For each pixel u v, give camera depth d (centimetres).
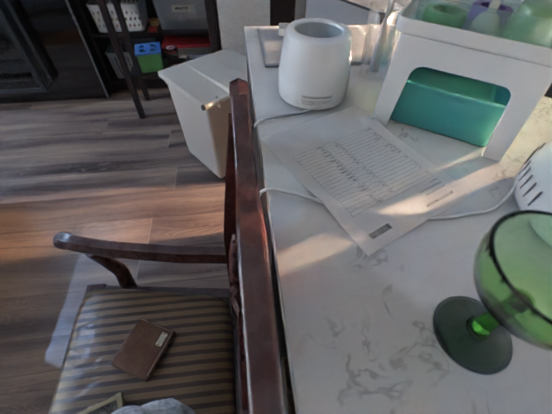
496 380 29.6
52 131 200.9
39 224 151.9
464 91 65.9
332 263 37.7
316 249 38.9
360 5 116.6
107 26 166.5
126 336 71.2
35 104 221.1
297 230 40.8
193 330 72.8
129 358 66.3
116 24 202.4
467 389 29.1
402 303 34.6
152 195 166.8
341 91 57.6
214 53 167.8
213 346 71.0
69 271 135.8
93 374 65.8
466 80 69.3
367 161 50.1
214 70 153.2
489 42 40.7
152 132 202.9
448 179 48.0
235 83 45.9
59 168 178.3
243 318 25.2
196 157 187.9
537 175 41.7
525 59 40.2
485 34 40.5
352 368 30.1
